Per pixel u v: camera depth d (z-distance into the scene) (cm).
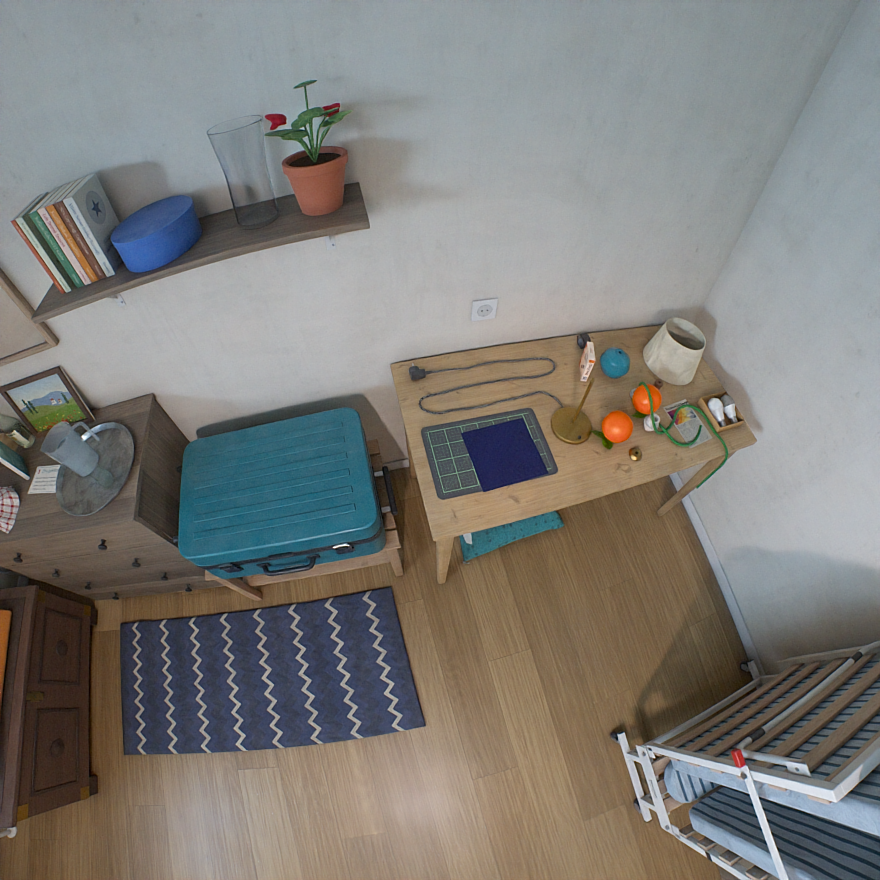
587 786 121.3
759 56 65.5
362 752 130.0
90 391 107.1
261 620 157.1
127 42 43.7
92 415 109.5
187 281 91.2
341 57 59.0
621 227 111.7
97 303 84.7
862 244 76.8
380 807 117.4
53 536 89.0
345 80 63.3
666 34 61.8
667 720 134.2
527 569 175.0
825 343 98.1
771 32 60.2
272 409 143.3
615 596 167.1
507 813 116.6
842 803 40.4
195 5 43.2
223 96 58.4
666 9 56.9
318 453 124.3
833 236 84.9
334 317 117.4
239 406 136.8
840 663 89.5
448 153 83.3
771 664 131.7
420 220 97.7
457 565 175.9
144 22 42.3
